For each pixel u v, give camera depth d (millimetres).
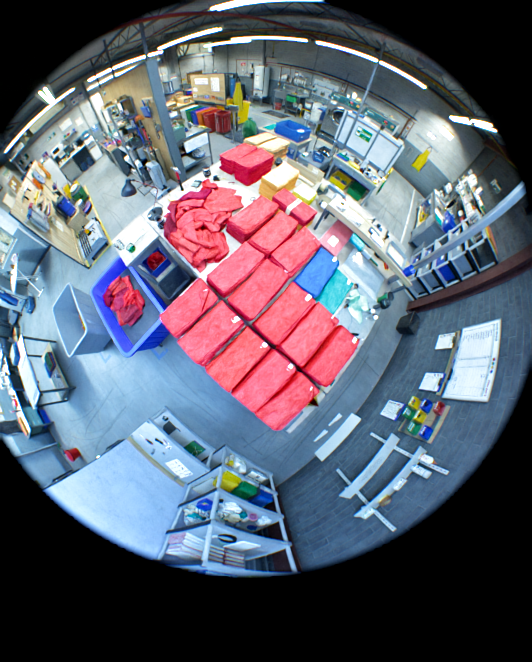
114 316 1628
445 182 2401
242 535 332
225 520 567
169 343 2078
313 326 1095
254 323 1116
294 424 1068
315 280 1272
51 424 1215
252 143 1664
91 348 1583
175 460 1187
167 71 2496
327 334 1087
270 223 1362
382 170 2198
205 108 3308
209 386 1943
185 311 1127
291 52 2046
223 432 1750
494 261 641
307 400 955
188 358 2036
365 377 1993
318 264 1312
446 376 884
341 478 968
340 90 2665
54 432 1157
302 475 1398
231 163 1561
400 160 3280
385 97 1915
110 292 1525
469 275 1133
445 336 1216
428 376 1135
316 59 1968
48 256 2391
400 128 2430
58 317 1423
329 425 1777
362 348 2123
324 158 2725
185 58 2288
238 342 1083
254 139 1682
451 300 1400
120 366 1921
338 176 2867
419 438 669
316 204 1674
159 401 1827
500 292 502
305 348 1054
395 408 1277
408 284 1067
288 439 1732
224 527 384
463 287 1143
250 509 710
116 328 1498
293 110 4079
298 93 3592
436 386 931
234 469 1334
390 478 542
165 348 2055
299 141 2538
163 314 1115
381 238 1203
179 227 1297
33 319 1909
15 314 1656
